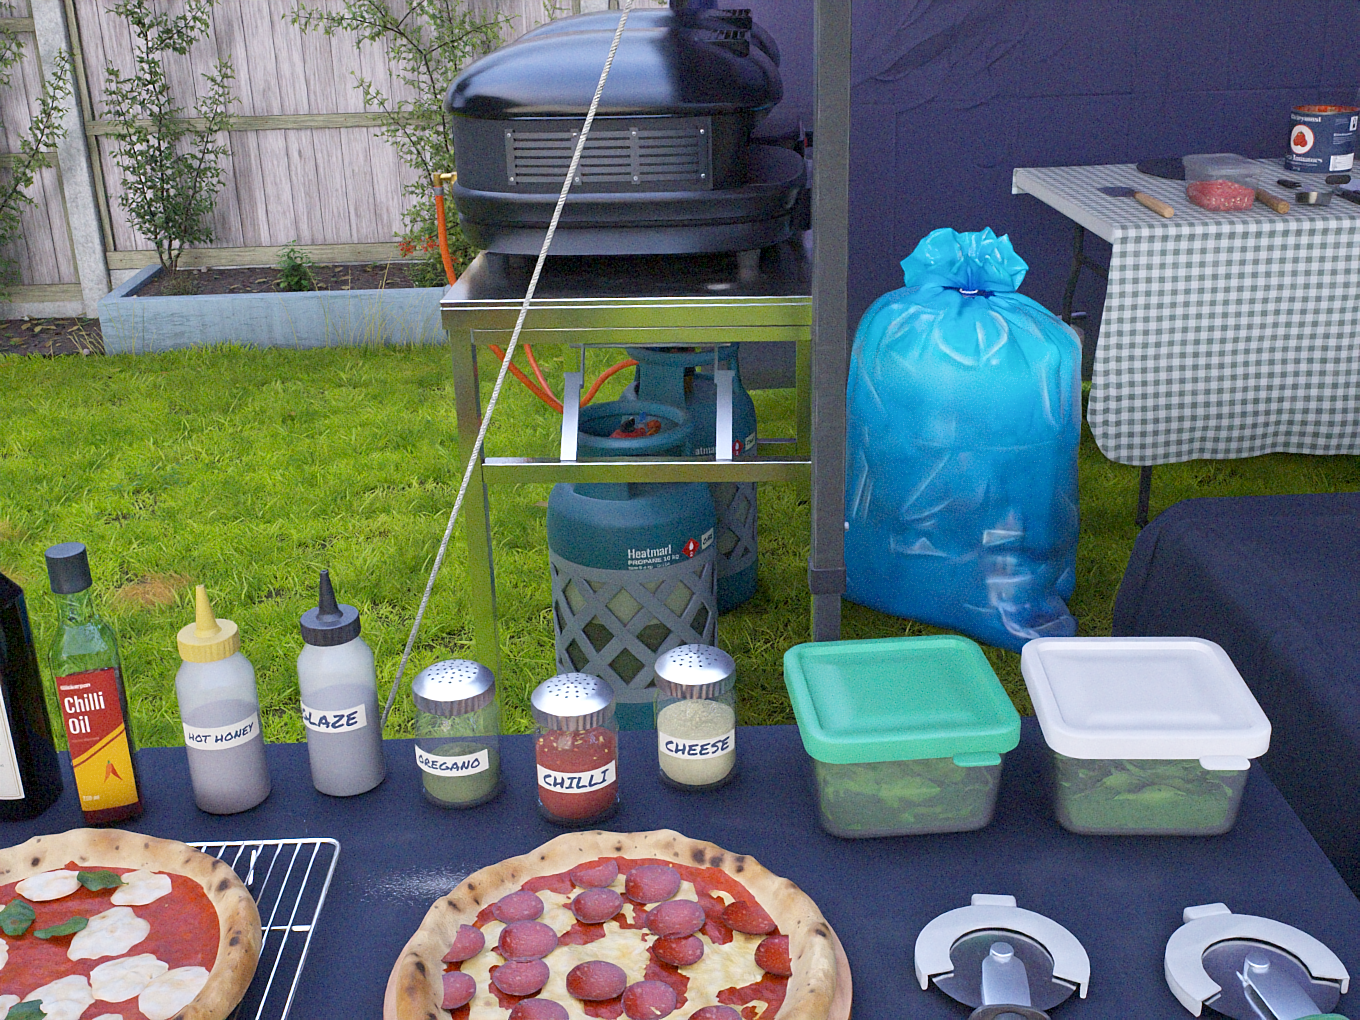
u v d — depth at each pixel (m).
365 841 1.147
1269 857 1.096
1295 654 1.397
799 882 1.085
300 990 0.990
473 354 2.349
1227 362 3.334
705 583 2.659
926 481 2.942
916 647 1.224
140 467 4.087
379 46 5.413
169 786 1.229
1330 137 3.665
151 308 5.113
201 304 5.112
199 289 5.263
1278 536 1.642
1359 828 1.256
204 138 5.522
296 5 5.352
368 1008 0.972
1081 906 1.050
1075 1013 0.949
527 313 2.295
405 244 5.132
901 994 0.970
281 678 2.935
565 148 2.346
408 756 1.262
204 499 3.857
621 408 2.715
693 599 2.638
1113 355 3.318
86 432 4.411
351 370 4.989
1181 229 3.212
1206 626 1.586
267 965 1.015
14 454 4.288
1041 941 0.995
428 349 5.113
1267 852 1.102
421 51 5.218
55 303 5.706
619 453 2.527
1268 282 3.267
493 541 3.551
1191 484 3.788
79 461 4.161
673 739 1.181
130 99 5.461
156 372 4.946
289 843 1.111
